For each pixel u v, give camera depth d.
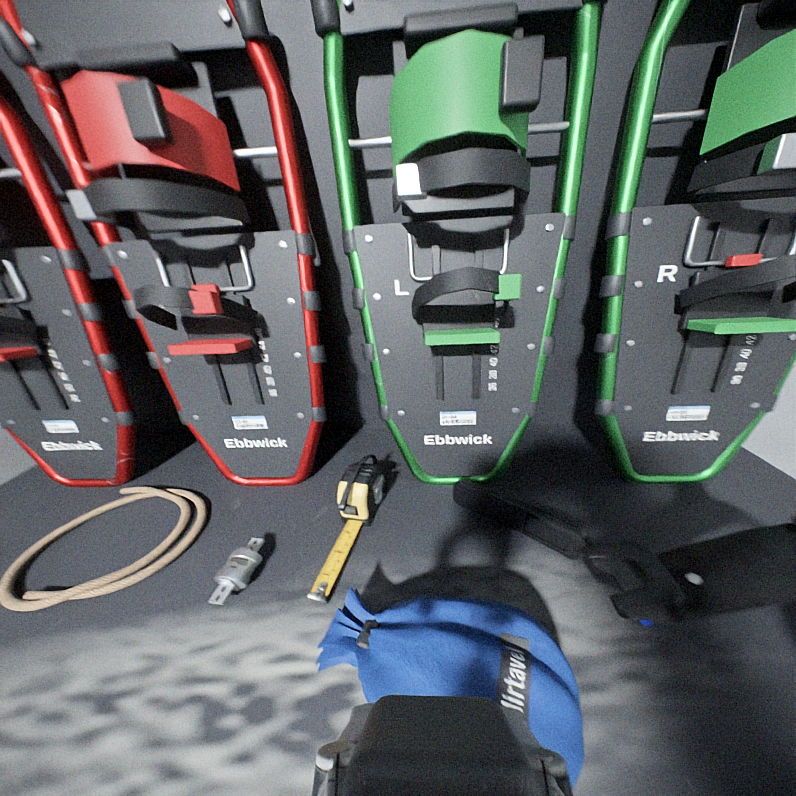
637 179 0.262
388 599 0.263
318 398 0.358
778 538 0.206
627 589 0.226
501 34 0.221
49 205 0.298
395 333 0.322
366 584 0.276
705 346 0.309
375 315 0.316
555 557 0.290
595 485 0.372
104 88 0.207
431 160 0.204
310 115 0.279
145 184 0.218
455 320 0.304
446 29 0.216
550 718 0.153
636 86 0.243
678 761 0.173
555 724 0.151
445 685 0.165
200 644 0.240
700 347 0.310
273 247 0.298
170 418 0.526
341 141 0.263
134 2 0.224
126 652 0.238
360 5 0.222
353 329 0.409
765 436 0.397
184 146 0.233
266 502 0.376
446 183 0.207
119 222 0.272
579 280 0.359
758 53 0.208
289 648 0.234
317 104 0.275
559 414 0.485
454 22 0.213
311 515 0.353
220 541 0.327
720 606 0.200
